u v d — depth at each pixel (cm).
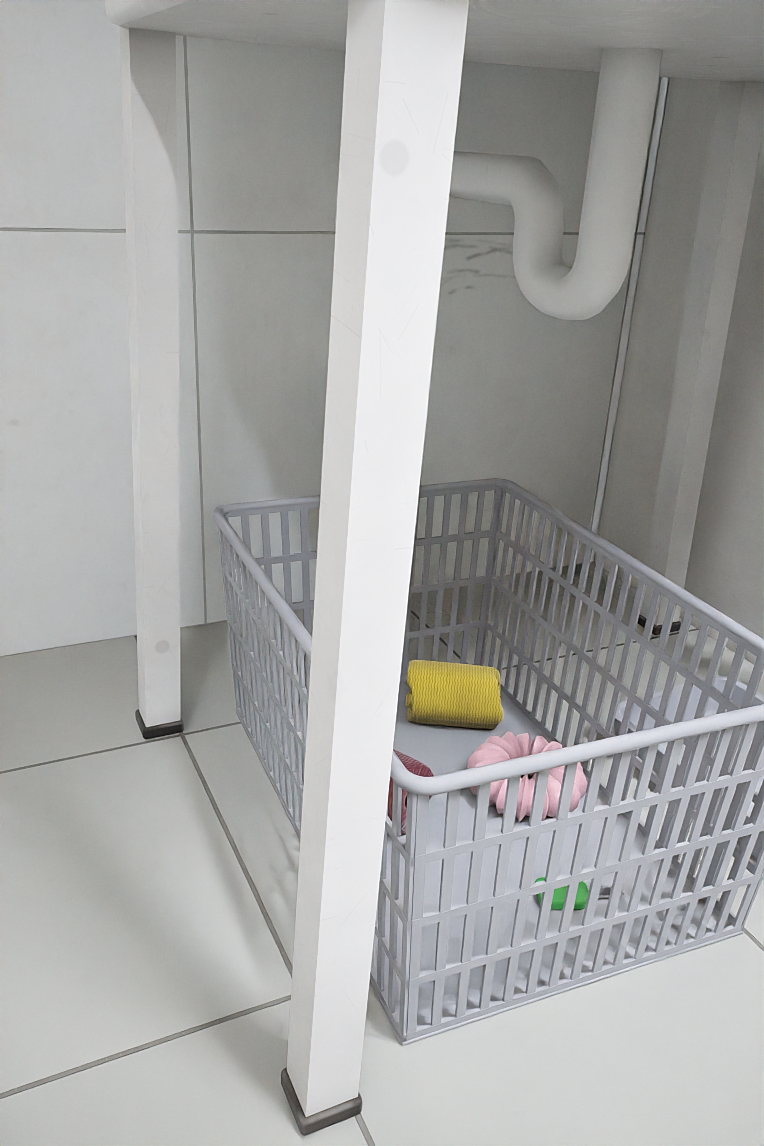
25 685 90.5
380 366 35.5
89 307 85.5
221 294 89.9
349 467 36.9
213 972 60.8
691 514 100.6
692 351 93.3
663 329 106.0
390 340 35.2
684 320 93.6
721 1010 60.1
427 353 36.1
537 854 71.8
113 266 85.0
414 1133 51.8
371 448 36.7
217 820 74.1
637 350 110.2
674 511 99.5
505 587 91.0
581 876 55.9
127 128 65.4
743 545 99.5
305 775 45.5
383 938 56.7
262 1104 52.9
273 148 86.8
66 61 77.6
